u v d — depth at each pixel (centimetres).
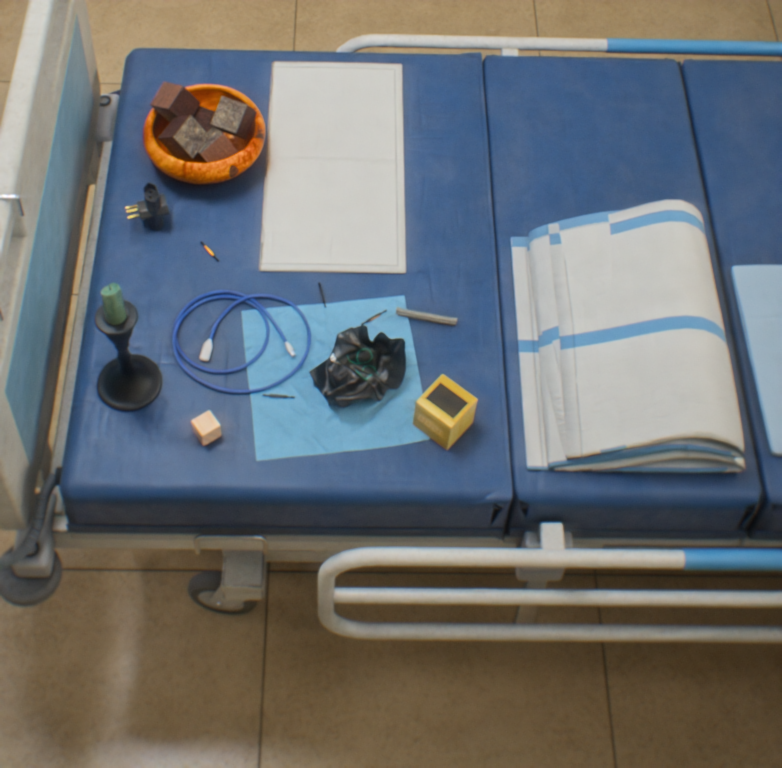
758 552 194.5
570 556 193.2
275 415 201.4
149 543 210.4
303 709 238.0
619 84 245.7
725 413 194.1
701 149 237.0
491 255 221.2
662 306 202.9
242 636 245.6
